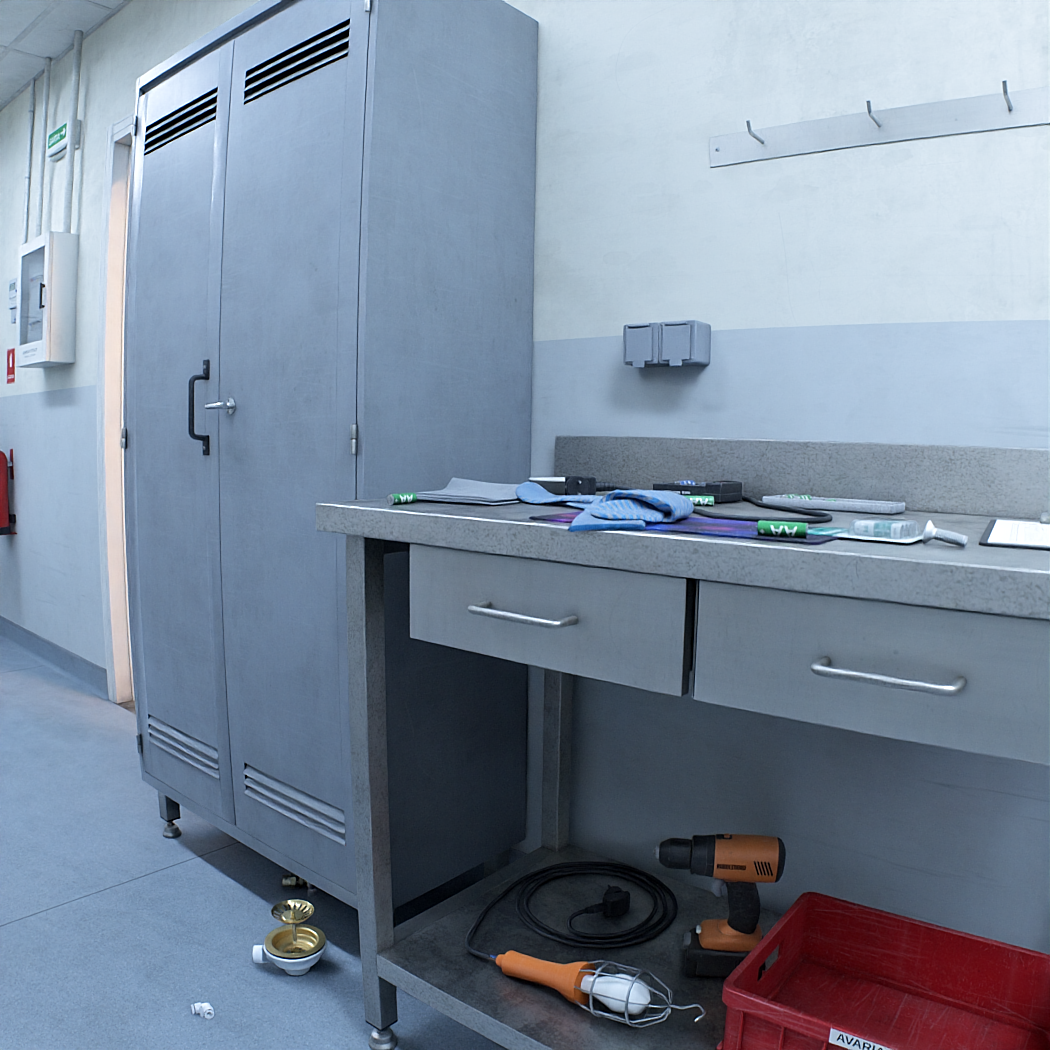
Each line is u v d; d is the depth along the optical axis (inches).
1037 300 43.21
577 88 61.05
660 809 60.81
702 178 55.44
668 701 59.90
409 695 57.11
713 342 55.96
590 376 62.23
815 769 53.27
